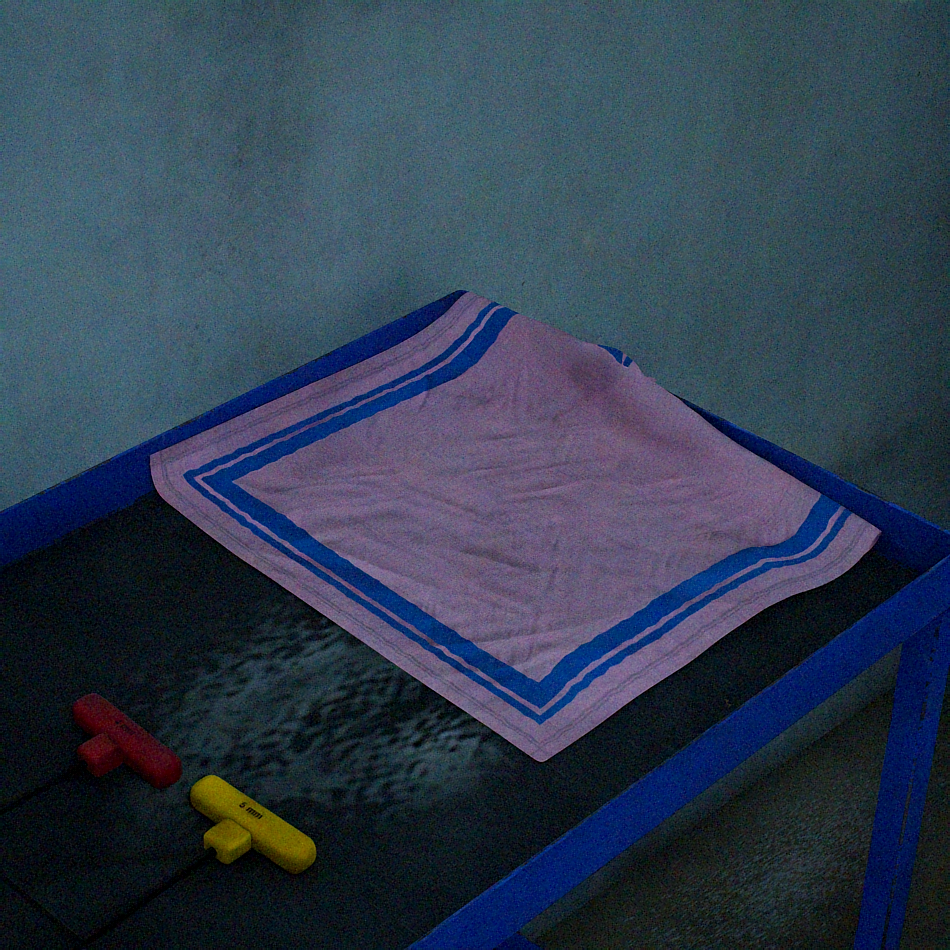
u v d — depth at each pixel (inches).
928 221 82.25
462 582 53.01
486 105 62.02
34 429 55.33
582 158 66.05
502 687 49.74
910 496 90.75
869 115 76.31
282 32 55.47
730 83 69.75
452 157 61.96
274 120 56.56
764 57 70.45
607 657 50.08
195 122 54.72
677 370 74.60
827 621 52.11
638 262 70.33
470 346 61.39
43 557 53.76
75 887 44.43
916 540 53.48
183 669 50.25
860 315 81.70
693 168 70.28
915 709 54.66
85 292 54.57
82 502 54.57
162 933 43.41
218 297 57.87
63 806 46.40
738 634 51.64
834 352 81.53
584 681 49.53
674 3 66.00
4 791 46.76
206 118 54.91
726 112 70.26
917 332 85.29
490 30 60.82
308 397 59.01
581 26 63.44
